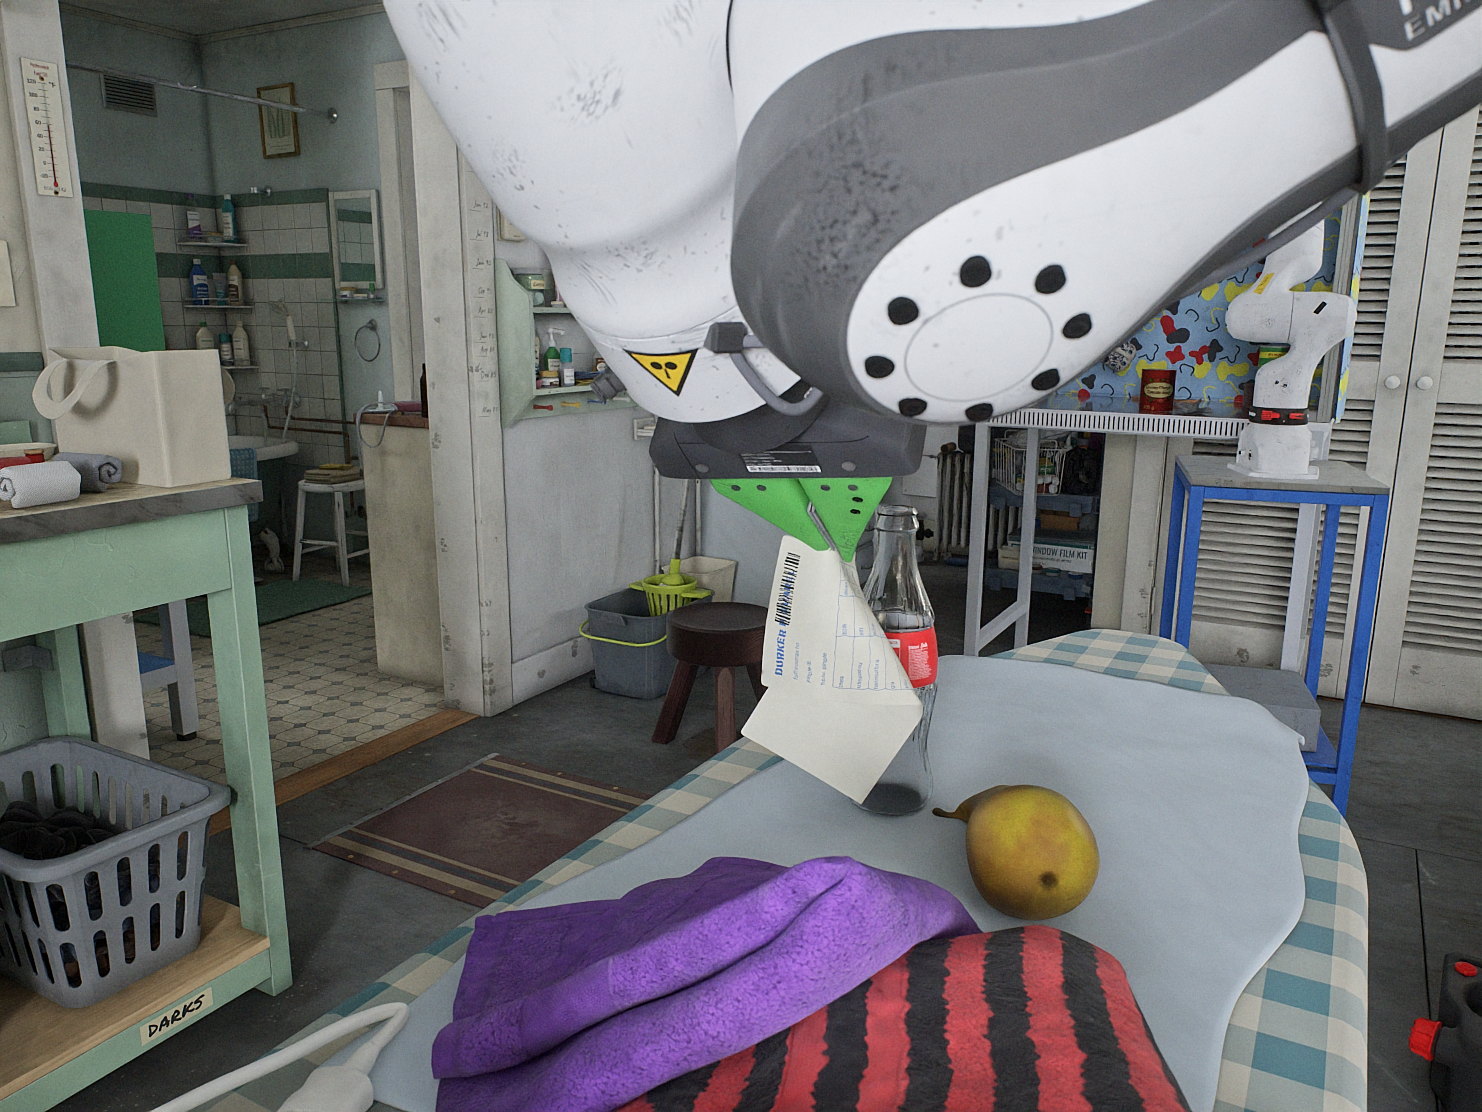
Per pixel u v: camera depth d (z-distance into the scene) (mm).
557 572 3420
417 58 276
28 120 1931
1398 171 3050
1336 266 2577
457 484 3072
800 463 442
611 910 480
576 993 366
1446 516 3153
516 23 258
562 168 289
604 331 351
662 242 315
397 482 3370
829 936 343
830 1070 325
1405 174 3037
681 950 361
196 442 1653
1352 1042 434
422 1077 406
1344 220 2552
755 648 2754
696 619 2852
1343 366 2615
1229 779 675
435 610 3395
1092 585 3983
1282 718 2420
